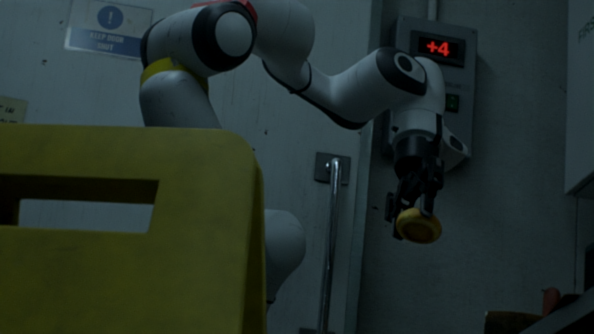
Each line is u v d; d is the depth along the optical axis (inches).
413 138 91.66
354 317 104.51
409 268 110.47
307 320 103.76
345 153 108.74
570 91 113.16
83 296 29.58
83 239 30.47
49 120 104.64
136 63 107.58
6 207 33.13
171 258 29.91
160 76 81.70
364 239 110.49
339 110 94.42
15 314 29.50
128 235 30.40
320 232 106.20
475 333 109.86
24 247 30.53
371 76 92.21
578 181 108.16
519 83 117.97
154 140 31.91
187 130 31.97
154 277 29.67
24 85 105.11
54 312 29.42
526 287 112.04
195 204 30.69
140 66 107.57
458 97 113.00
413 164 91.19
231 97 108.31
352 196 107.69
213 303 29.11
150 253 30.05
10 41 106.01
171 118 81.17
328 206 104.83
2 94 104.51
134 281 29.66
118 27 108.19
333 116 94.86
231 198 30.68
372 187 112.08
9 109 104.19
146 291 29.48
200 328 28.78
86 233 30.56
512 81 117.89
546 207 114.73
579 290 112.91
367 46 112.17
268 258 81.26
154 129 32.11
